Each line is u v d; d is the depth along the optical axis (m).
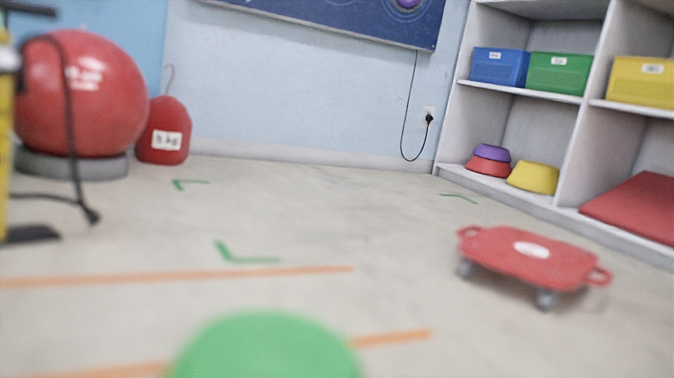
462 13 2.589
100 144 1.496
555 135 2.586
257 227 1.401
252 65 2.173
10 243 1.011
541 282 1.160
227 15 2.068
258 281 1.066
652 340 1.135
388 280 1.199
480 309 1.131
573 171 2.052
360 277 1.186
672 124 2.098
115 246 1.109
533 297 1.260
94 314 0.833
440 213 1.941
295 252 1.268
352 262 1.271
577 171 2.063
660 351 1.086
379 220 1.691
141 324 0.829
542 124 2.658
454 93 2.638
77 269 0.974
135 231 1.213
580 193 2.113
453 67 2.660
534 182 2.318
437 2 2.433
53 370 0.682
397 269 1.280
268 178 1.994
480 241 1.348
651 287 1.512
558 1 2.167
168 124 1.832
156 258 1.087
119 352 0.746
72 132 1.056
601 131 2.060
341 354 0.662
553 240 1.498
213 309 0.918
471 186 2.523
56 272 0.948
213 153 2.196
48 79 1.382
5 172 0.981
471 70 2.582
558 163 2.563
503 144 2.882
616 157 2.155
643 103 1.820
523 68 2.338
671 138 2.099
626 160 2.193
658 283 1.564
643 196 1.973
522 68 2.336
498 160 2.571
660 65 1.768
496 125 2.837
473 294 1.209
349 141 2.500
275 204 1.655
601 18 2.363
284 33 2.197
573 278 1.185
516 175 2.381
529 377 0.885
